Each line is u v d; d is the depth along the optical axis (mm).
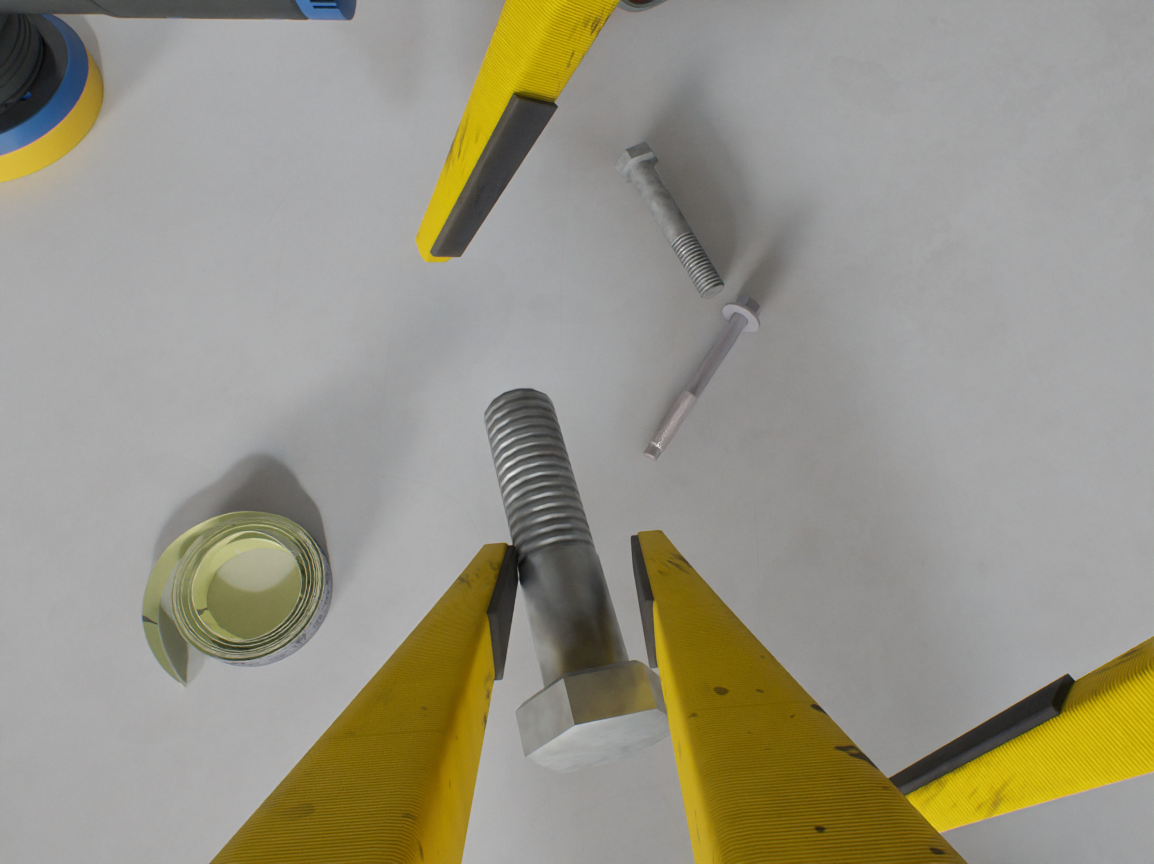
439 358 391
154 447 369
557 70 119
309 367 386
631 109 452
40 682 330
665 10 481
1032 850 320
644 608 102
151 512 357
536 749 111
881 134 452
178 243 409
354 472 368
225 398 379
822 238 425
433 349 392
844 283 415
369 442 373
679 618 94
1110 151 454
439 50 463
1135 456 385
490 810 318
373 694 81
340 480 366
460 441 375
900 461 380
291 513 360
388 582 350
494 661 104
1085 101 467
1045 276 421
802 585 356
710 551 360
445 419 379
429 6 475
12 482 360
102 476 363
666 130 448
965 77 470
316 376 385
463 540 358
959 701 341
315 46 461
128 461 366
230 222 415
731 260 418
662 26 476
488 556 125
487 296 404
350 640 340
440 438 375
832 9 487
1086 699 83
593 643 117
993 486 377
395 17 471
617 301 406
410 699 80
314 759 70
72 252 405
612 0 115
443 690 81
